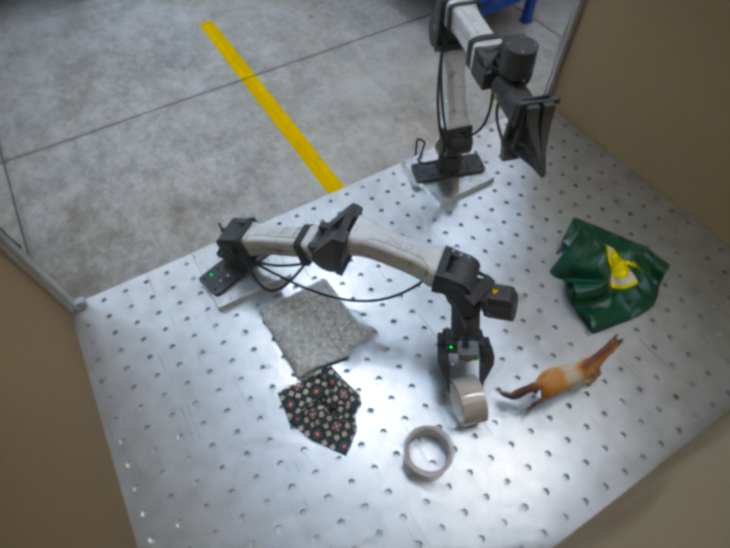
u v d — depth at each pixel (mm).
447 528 868
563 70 1419
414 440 955
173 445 955
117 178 2356
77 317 1119
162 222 2197
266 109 2637
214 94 2716
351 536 863
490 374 1030
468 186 1312
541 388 899
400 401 1000
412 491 903
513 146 875
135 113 2630
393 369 1039
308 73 2816
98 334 1094
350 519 878
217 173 2368
